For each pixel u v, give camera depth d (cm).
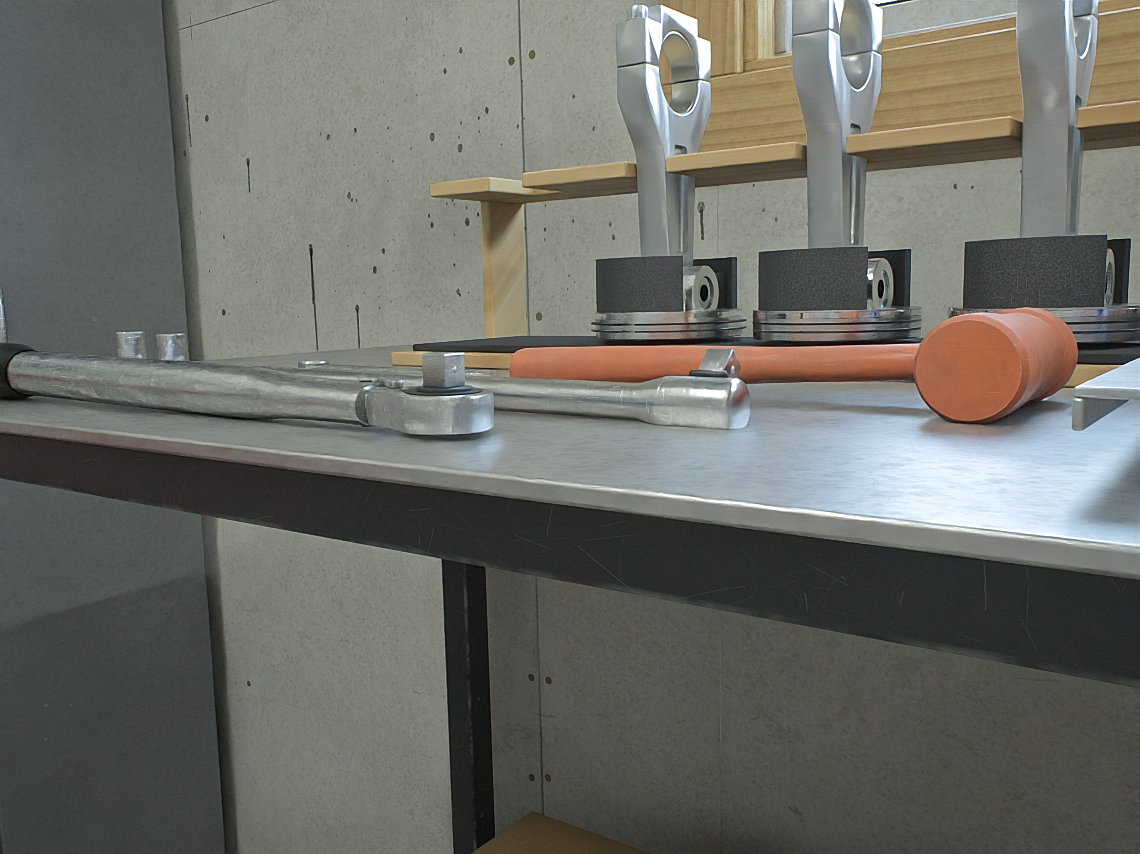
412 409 40.6
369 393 43.2
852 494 28.4
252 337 152.7
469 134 123.0
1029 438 37.7
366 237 135.7
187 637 159.8
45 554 141.1
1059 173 59.5
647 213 76.2
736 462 34.1
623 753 120.7
